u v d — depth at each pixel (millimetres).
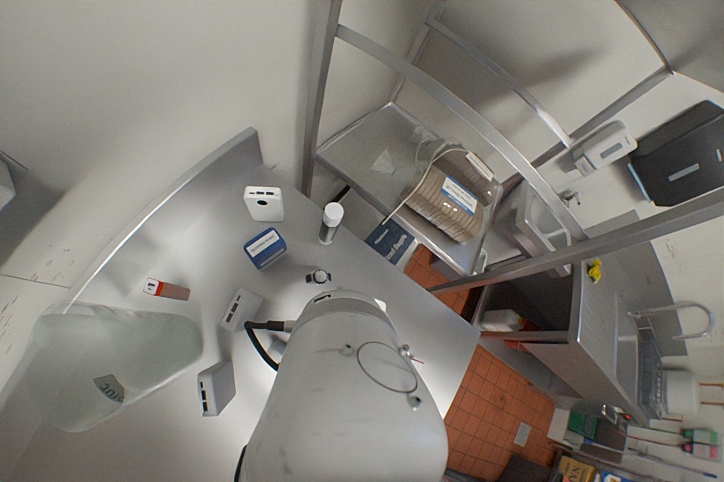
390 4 357
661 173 409
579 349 636
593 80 453
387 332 108
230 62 215
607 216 744
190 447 219
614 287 911
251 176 409
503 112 754
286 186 429
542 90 594
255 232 378
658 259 650
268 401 67
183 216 304
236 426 260
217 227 355
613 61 369
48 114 73
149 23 102
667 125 355
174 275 302
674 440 636
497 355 1273
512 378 1482
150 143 194
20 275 92
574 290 754
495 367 1462
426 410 63
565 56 459
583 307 687
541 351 841
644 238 184
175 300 291
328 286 393
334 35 249
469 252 610
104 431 167
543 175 844
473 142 949
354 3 289
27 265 98
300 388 58
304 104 439
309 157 508
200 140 268
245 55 226
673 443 630
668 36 124
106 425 172
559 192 844
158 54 132
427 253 1583
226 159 318
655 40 163
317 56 273
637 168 481
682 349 758
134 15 86
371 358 76
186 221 318
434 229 592
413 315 428
